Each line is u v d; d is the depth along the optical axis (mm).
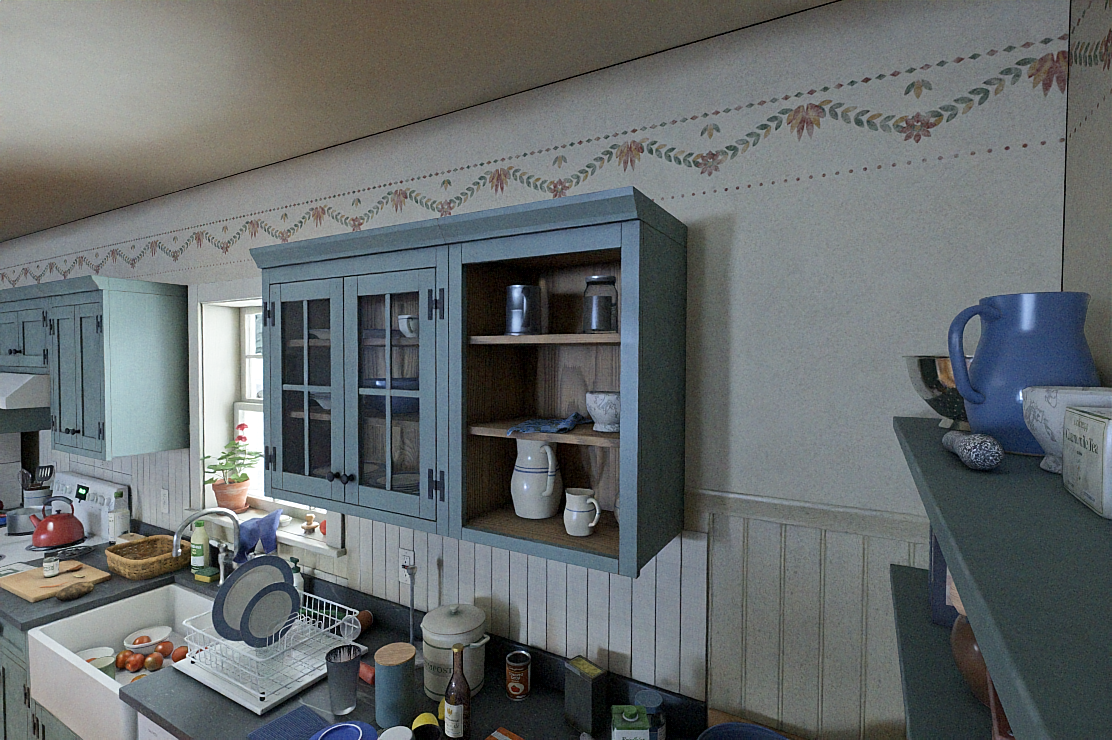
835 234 1170
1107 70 819
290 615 1732
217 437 2498
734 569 1290
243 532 2215
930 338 1090
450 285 1291
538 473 1344
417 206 1775
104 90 1566
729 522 1293
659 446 1173
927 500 485
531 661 1557
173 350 2438
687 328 1335
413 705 1384
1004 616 249
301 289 1571
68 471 3131
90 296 2268
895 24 1107
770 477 1247
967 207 1055
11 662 2035
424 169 1757
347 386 1481
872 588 1148
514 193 1583
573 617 1501
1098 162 844
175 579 2289
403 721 1354
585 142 1464
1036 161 1003
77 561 2385
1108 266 802
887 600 1134
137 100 1627
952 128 1064
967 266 1058
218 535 2407
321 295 1527
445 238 1275
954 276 1068
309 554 2090
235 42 1324
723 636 1306
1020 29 1010
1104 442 400
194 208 2453
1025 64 1007
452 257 1286
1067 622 243
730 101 1273
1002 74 1024
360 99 1614
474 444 1361
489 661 1633
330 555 1958
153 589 2229
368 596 1898
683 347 1314
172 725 1367
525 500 1345
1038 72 999
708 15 1211
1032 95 1004
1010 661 213
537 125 1539
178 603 2251
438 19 1229
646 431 1102
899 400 1119
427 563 1770
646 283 1087
